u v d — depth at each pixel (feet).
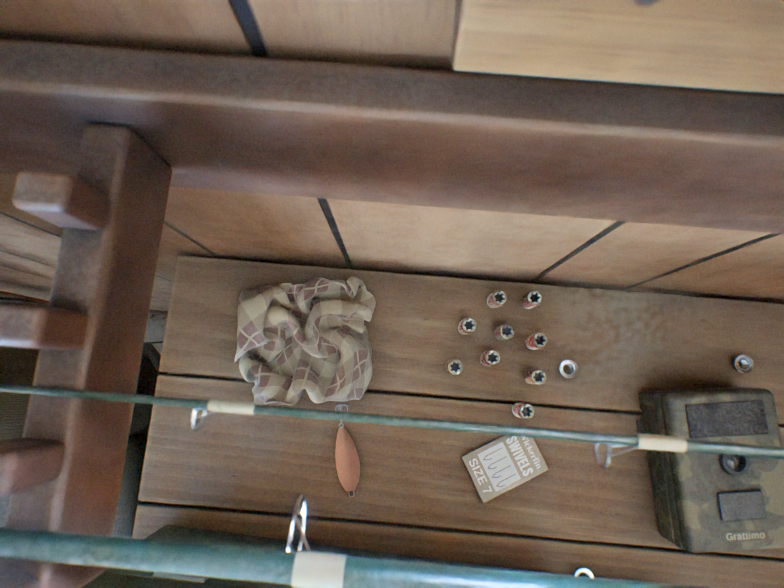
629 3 0.346
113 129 0.604
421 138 0.582
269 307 1.550
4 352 1.404
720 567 1.521
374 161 0.657
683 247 1.175
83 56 0.548
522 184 0.692
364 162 0.663
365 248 1.443
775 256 1.186
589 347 1.634
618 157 0.588
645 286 1.641
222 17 0.514
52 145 0.693
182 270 1.685
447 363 1.567
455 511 1.551
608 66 0.415
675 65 0.406
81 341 0.548
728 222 0.774
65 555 0.497
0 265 2.375
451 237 1.255
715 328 1.643
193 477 1.572
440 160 0.637
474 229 1.171
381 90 0.540
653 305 1.656
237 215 1.219
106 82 0.543
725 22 0.356
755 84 0.422
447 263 1.547
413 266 1.632
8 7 0.526
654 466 1.526
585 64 0.415
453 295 1.666
